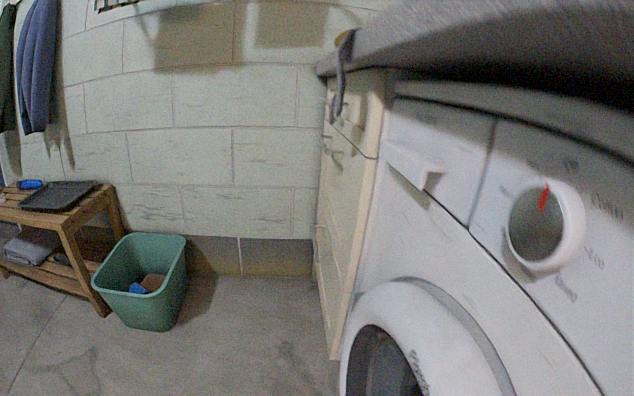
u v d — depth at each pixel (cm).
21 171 79.0
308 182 96.6
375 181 41.1
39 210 59.4
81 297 80.1
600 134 6.8
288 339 83.9
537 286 10.8
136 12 63.5
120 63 70.6
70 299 76.6
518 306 12.4
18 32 48.6
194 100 80.5
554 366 7.9
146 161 87.4
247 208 98.9
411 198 30.3
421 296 22.3
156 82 76.0
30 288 70.7
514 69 15.1
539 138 11.3
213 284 106.4
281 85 81.6
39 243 76.7
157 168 89.0
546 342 9.2
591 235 7.4
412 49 18.9
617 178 5.9
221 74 78.0
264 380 67.3
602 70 6.1
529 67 12.8
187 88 78.5
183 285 94.6
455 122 20.4
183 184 92.9
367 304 30.9
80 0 54.5
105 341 65.5
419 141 27.5
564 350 7.6
